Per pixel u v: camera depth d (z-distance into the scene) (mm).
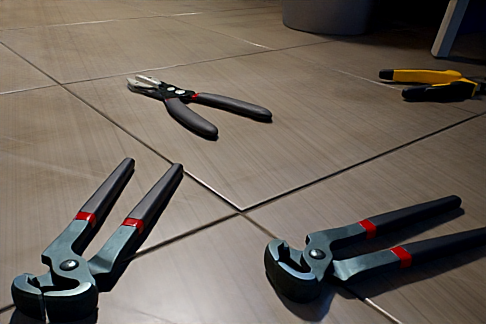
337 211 394
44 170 433
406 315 291
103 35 938
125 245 319
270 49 898
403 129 561
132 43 888
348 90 687
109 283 303
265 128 545
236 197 405
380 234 355
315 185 433
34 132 507
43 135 501
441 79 721
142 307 286
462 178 457
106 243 318
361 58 863
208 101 601
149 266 320
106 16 1117
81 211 351
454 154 506
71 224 337
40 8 1174
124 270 315
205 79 705
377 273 314
